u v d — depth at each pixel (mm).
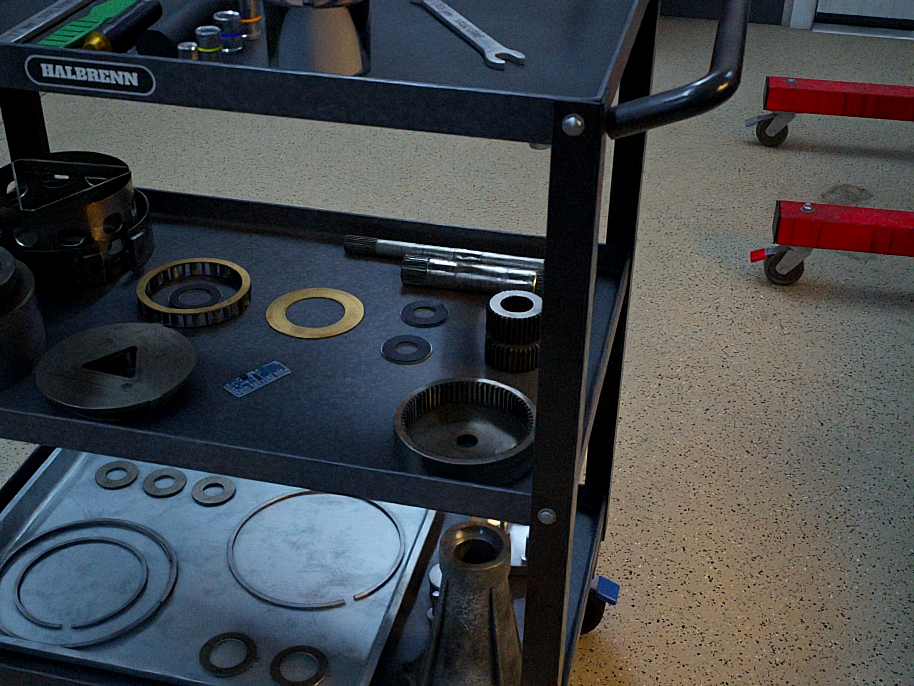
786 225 2229
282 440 1070
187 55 862
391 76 896
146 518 1484
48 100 3080
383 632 1289
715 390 2024
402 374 1160
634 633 1559
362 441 1070
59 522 1476
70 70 858
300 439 1072
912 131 2975
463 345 1204
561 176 809
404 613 1357
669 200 2633
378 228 1376
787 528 1734
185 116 3001
